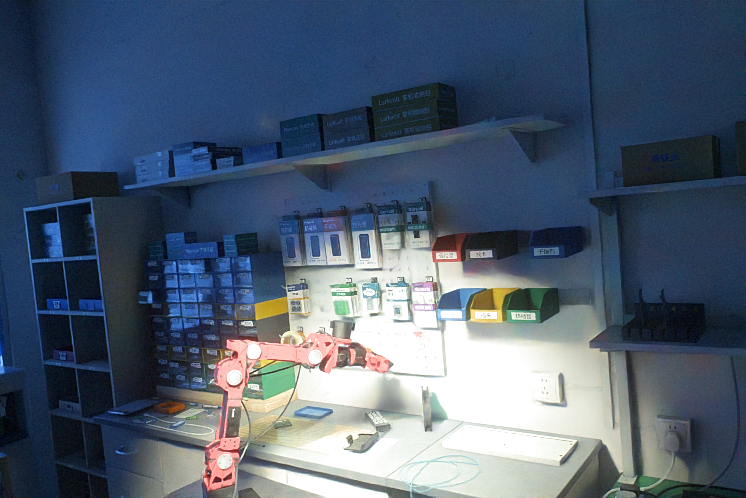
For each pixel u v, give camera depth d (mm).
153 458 2332
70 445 3077
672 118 1623
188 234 2595
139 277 2778
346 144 2010
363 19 2148
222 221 2664
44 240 2976
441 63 1992
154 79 2834
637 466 1761
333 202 2272
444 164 2021
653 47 1633
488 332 1989
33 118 3390
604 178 1702
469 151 1966
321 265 2335
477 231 1977
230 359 1711
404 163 2109
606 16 1692
